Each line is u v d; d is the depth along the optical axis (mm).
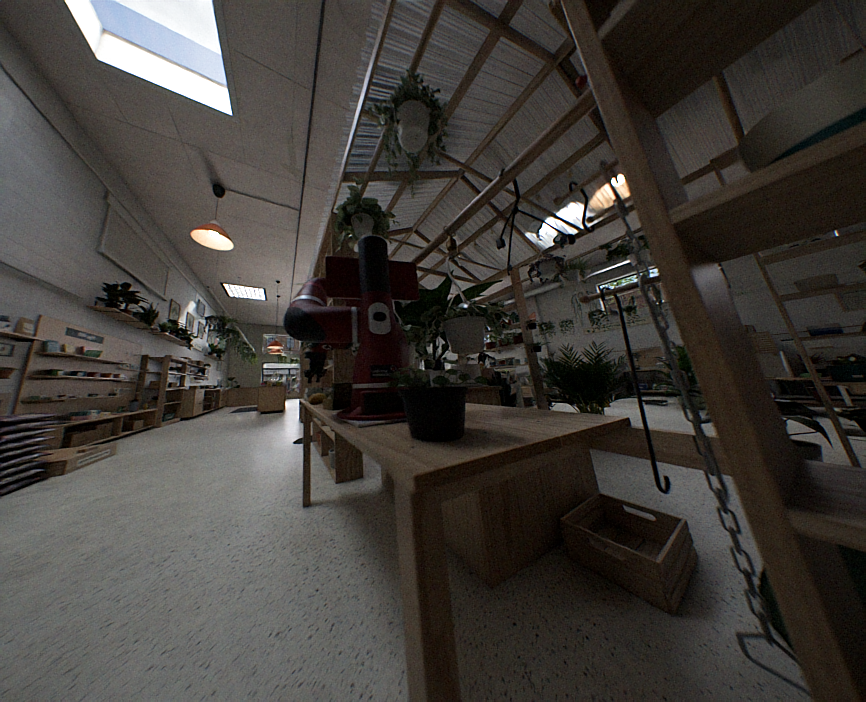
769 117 201
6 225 2077
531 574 716
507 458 235
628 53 281
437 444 269
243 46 2200
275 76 2423
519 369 9199
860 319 3793
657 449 343
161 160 3247
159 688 479
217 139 3007
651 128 307
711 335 193
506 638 543
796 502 171
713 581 665
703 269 238
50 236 2468
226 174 3502
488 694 448
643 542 829
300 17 2043
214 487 1458
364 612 620
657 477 233
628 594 638
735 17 256
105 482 1622
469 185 2326
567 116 371
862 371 1144
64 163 2596
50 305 2493
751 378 223
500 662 498
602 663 489
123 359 3638
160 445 2682
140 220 3982
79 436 2518
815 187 178
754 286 4657
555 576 705
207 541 940
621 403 4559
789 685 443
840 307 3932
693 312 202
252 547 892
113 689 481
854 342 3827
